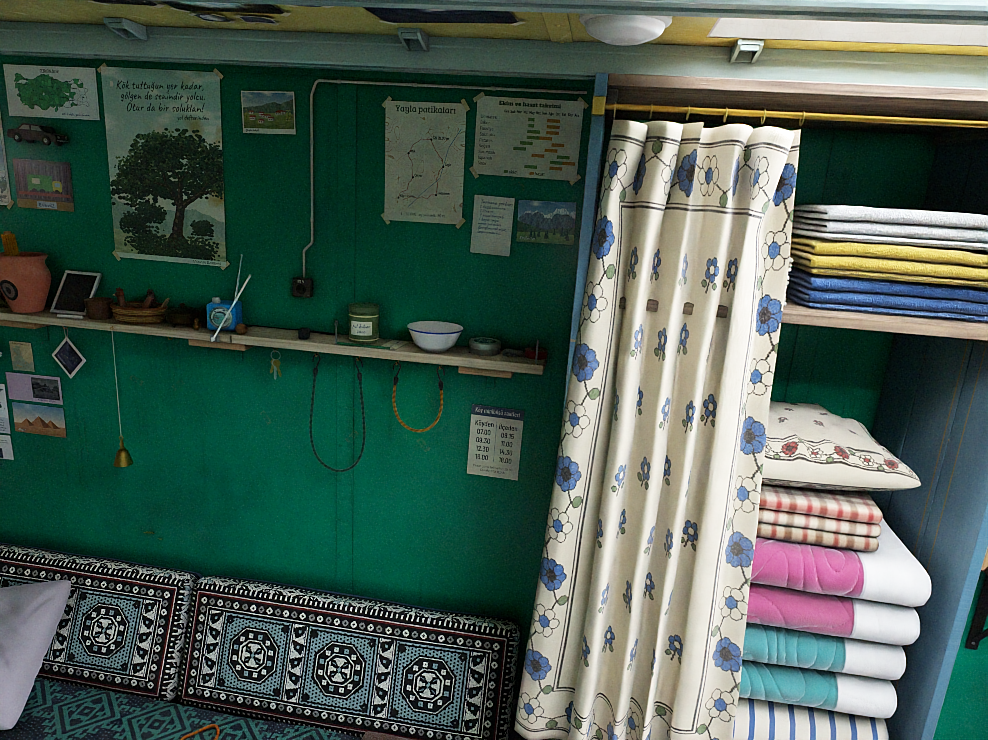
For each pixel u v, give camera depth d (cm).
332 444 200.4
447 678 193.0
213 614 203.8
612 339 124.9
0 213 198.2
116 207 191.8
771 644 140.0
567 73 127.7
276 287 190.7
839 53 119.4
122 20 131.0
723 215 112.8
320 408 198.0
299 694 197.6
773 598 138.1
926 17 76.6
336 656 197.6
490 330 184.2
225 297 193.9
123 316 187.1
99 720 189.1
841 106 121.9
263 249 188.5
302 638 199.2
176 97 181.2
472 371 175.3
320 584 213.6
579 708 139.6
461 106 170.3
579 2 79.2
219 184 185.4
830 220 122.4
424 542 203.8
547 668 145.0
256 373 198.4
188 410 205.2
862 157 159.6
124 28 132.7
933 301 122.9
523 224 175.3
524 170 171.9
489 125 170.5
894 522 157.3
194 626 204.5
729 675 135.7
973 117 124.7
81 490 218.8
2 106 189.8
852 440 138.3
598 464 133.5
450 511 199.9
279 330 190.2
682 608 137.7
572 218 173.0
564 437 131.0
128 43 139.0
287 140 179.7
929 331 117.4
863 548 136.3
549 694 147.4
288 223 185.4
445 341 173.6
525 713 149.2
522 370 171.9
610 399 130.2
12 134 186.2
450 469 196.5
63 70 184.2
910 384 156.4
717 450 122.1
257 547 213.7
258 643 200.7
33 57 184.5
